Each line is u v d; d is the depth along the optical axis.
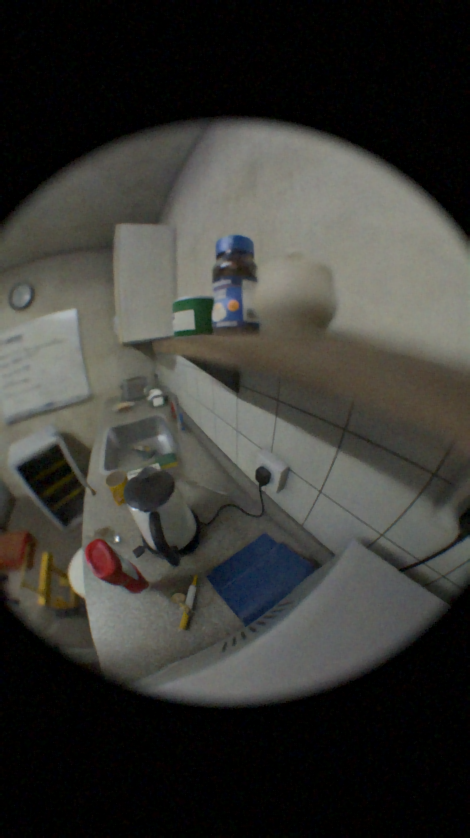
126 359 1.471
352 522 0.232
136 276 0.575
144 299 0.643
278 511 0.415
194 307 0.295
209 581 0.287
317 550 0.306
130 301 0.612
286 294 0.111
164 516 0.293
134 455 0.976
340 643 0.050
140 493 0.294
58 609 0.326
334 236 0.143
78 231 0.554
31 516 0.903
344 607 0.084
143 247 0.524
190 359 0.350
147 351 1.562
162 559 0.331
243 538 0.398
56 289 0.825
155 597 0.236
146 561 0.318
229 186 0.224
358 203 0.087
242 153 0.134
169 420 1.061
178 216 0.492
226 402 0.534
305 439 0.304
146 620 0.180
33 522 0.858
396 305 0.124
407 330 0.123
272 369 0.082
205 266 0.440
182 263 0.576
